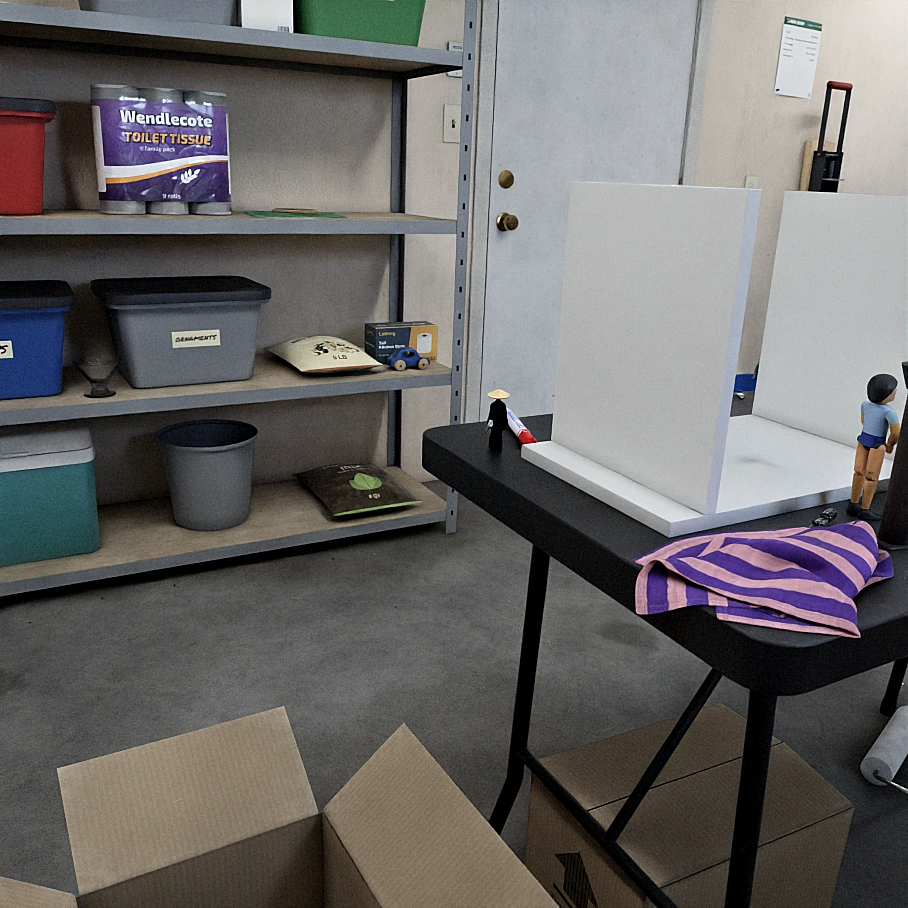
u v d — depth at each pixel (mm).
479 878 914
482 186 2827
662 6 2963
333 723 1707
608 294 898
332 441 2857
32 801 1462
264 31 1964
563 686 1863
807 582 673
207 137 2127
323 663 1916
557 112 2891
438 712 1756
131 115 2026
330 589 2257
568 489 913
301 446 2809
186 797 1059
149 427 2553
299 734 1670
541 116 2867
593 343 931
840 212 1021
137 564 2199
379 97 2587
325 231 2175
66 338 2370
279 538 2372
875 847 1430
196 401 2147
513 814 1480
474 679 1877
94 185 2289
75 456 2130
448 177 2773
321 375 2389
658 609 685
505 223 2863
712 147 3252
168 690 1793
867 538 718
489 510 952
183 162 2117
